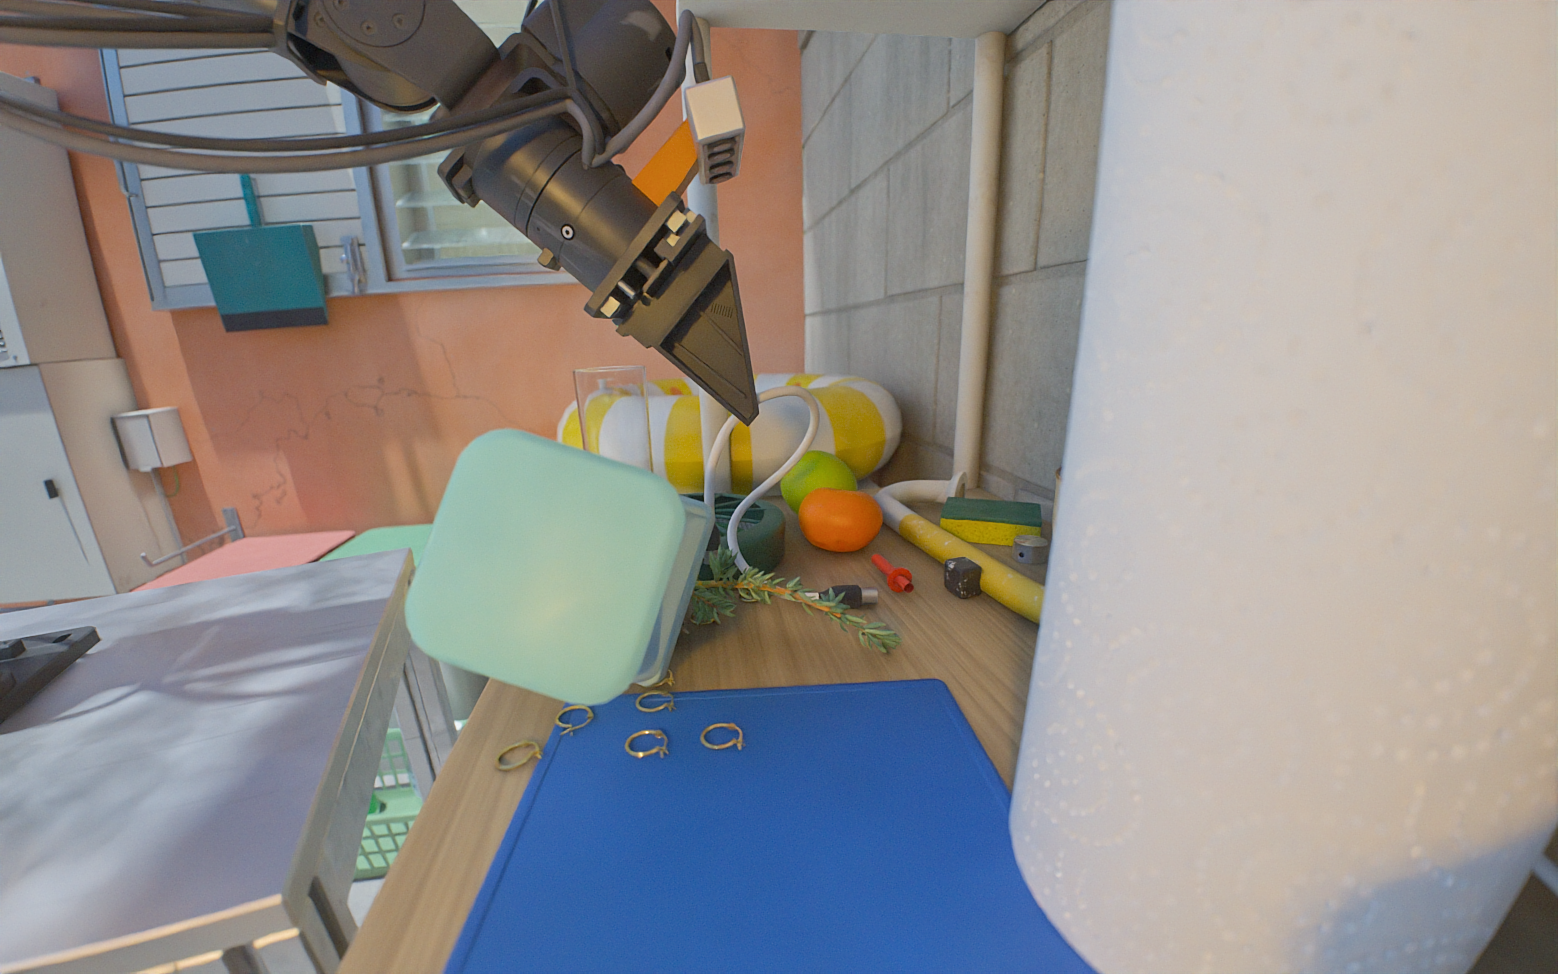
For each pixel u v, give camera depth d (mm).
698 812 209
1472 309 76
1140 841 131
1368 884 102
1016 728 249
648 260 279
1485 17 66
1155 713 124
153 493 1321
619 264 272
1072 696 148
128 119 1084
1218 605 110
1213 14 93
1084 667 143
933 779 220
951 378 692
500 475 197
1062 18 442
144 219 1143
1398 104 75
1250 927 116
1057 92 455
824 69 1103
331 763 236
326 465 1399
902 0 446
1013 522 452
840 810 208
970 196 551
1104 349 131
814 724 256
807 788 219
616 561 197
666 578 202
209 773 227
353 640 338
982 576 367
